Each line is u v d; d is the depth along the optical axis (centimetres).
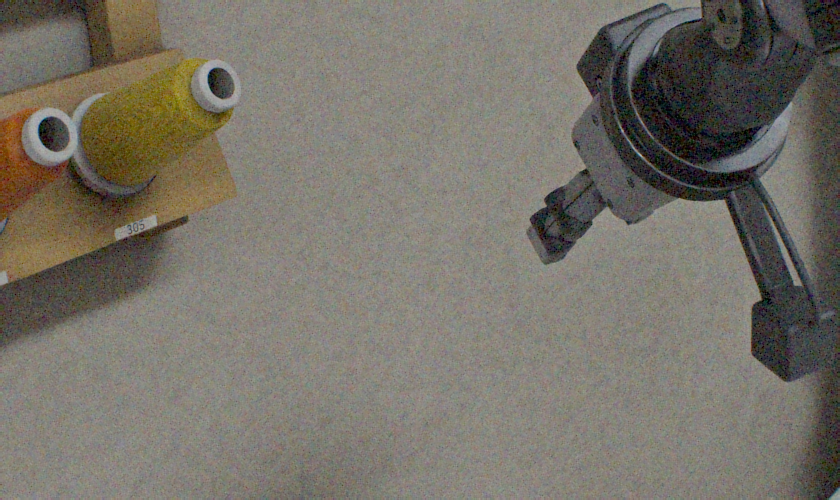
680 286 101.9
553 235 59.0
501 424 86.1
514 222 85.0
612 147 50.4
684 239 101.7
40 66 57.6
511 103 83.5
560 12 86.6
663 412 101.9
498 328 84.8
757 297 112.3
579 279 91.2
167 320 64.6
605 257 93.4
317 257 72.0
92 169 54.1
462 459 83.4
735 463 112.5
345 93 72.4
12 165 44.8
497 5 81.6
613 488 97.5
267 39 67.7
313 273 71.9
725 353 108.8
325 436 73.8
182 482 66.3
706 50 43.1
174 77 50.2
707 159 47.7
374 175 74.8
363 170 74.0
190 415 66.3
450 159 79.6
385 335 76.8
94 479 62.1
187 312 65.5
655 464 101.9
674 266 100.9
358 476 76.2
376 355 76.4
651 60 48.4
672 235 100.2
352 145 73.2
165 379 64.9
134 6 59.0
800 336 47.9
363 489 76.6
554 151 87.5
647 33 48.7
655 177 48.8
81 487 61.5
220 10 65.1
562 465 92.0
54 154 44.7
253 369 69.3
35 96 54.1
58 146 45.8
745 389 112.4
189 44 63.9
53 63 58.1
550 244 59.3
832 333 48.6
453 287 81.0
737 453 112.6
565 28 87.2
